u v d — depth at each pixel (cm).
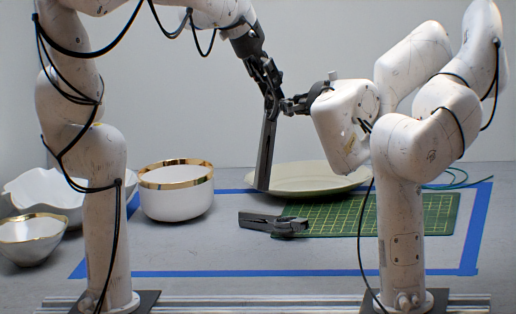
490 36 317.1
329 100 319.2
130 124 436.5
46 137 325.7
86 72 314.6
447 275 343.6
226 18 331.3
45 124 324.4
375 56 418.5
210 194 393.2
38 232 382.0
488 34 317.2
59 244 385.5
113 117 437.2
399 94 323.9
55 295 353.1
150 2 313.4
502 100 413.8
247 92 427.8
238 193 410.9
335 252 363.2
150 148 436.7
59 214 384.2
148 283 355.1
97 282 326.5
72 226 389.9
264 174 354.2
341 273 350.3
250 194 409.3
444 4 412.0
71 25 312.6
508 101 413.5
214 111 430.8
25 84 425.3
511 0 408.2
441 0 412.0
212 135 432.2
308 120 425.8
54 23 311.6
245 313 324.3
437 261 352.1
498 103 414.2
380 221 313.0
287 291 343.0
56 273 366.5
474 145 417.7
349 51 419.7
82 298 337.7
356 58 419.7
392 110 323.4
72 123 320.5
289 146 428.3
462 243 361.4
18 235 381.2
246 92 427.8
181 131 433.9
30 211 386.8
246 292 344.6
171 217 388.8
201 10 327.1
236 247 372.3
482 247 357.9
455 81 313.7
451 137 304.0
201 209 390.9
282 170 416.9
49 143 326.2
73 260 373.8
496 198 389.1
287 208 395.0
